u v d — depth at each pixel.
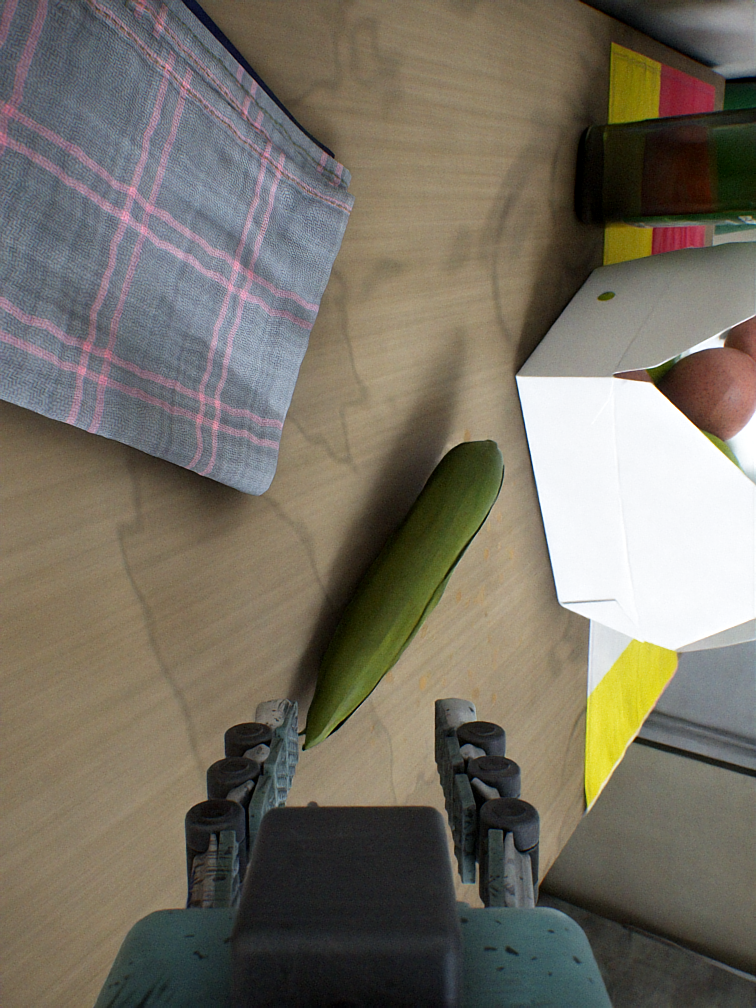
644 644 0.855
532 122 0.485
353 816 0.142
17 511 0.240
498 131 0.452
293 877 0.125
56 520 0.252
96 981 0.289
